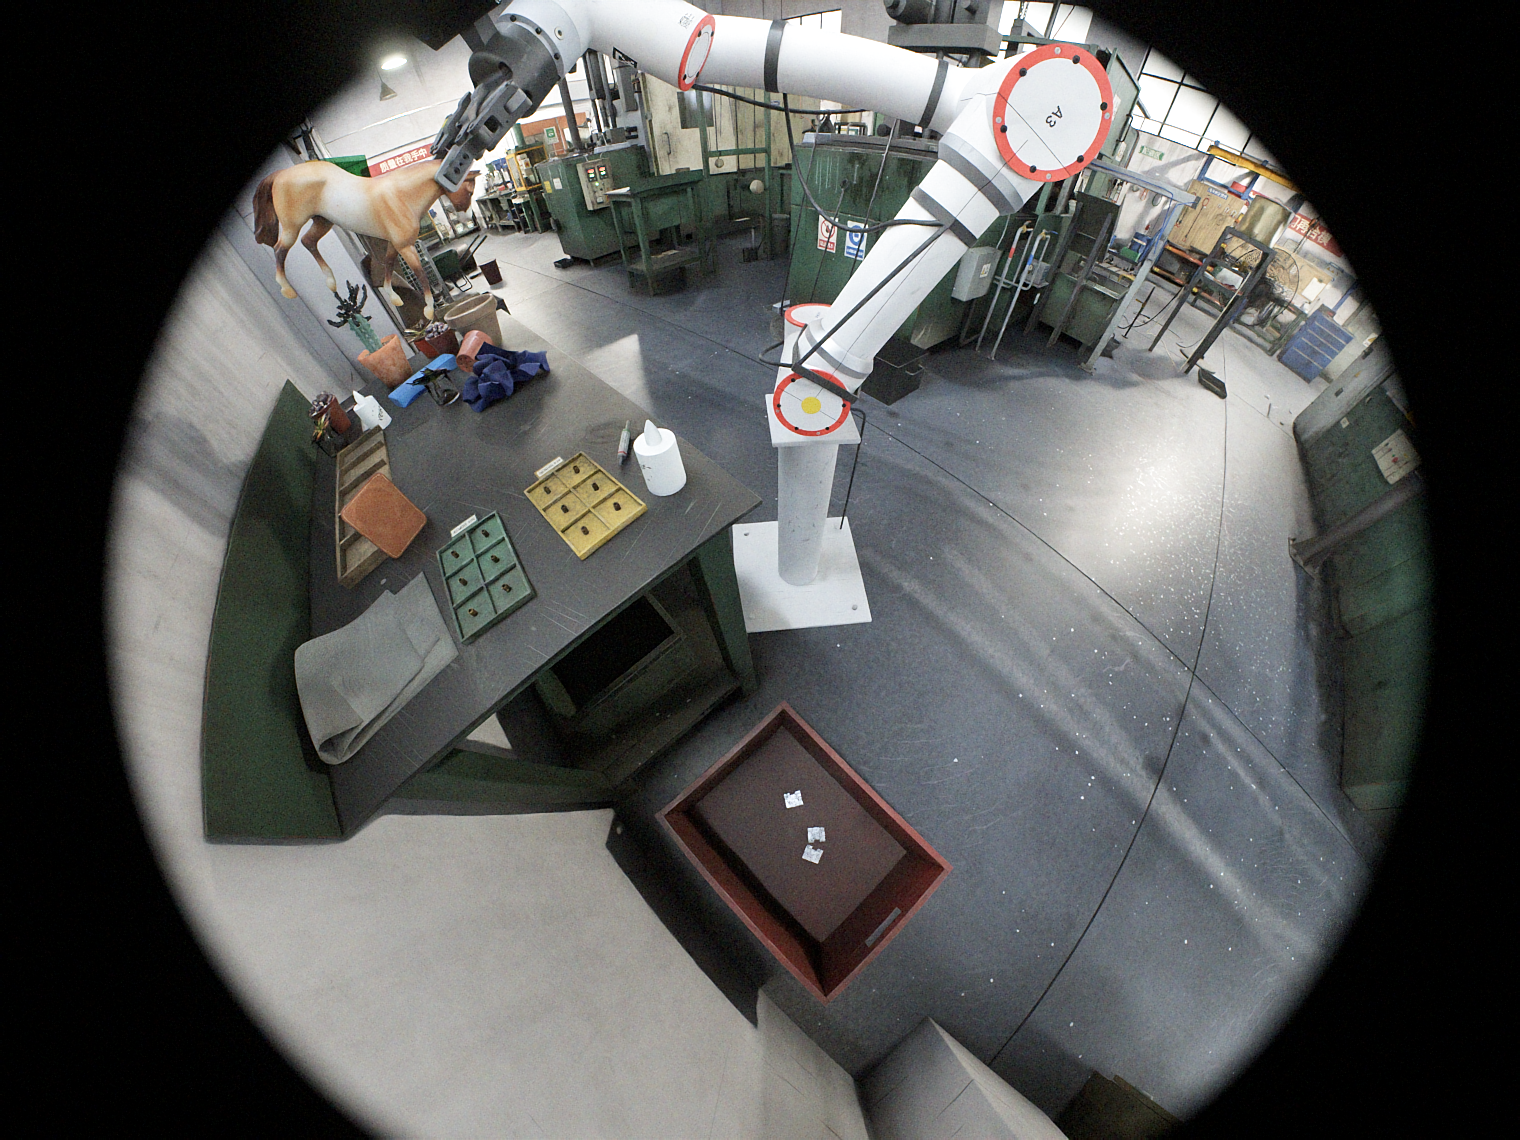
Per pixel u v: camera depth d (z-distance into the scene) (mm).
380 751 266
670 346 2122
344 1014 133
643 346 2144
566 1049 261
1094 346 2362
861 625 1196
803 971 580
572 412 493
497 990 262
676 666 868
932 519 1404
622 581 351
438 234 6279
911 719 1050
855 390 530
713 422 1704
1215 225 2960
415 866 297
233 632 218
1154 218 4277
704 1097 321
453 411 530
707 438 1646
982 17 694
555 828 624
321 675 266
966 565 1301
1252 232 1334
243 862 141
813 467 794
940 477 1517
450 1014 202
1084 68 138
